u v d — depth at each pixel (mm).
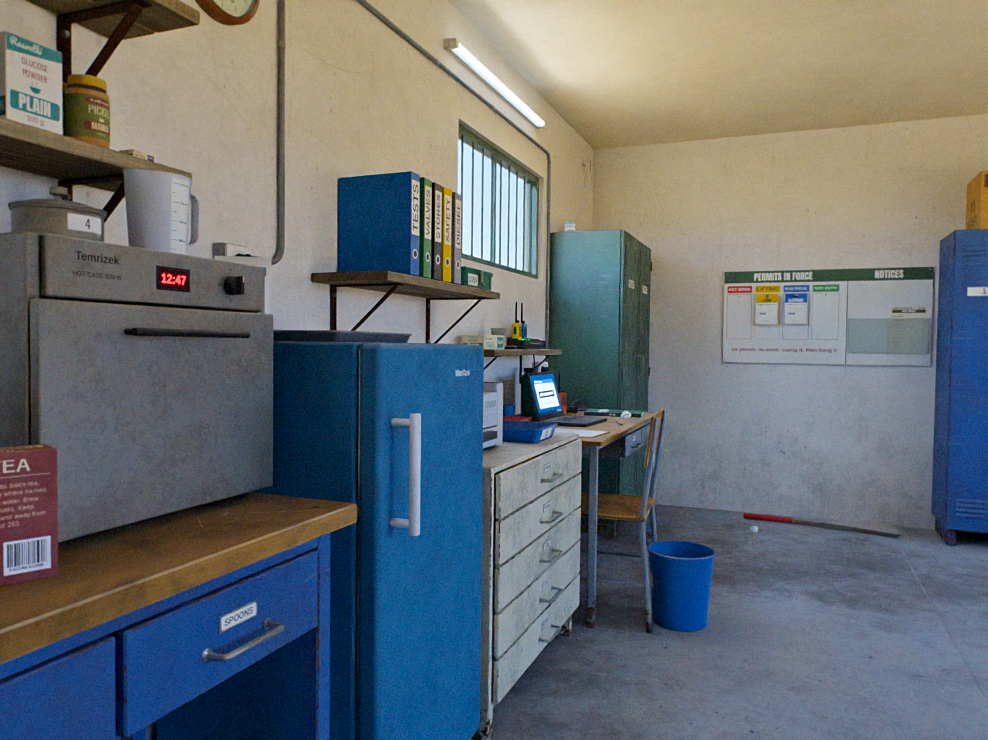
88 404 1035
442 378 1668
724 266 5016
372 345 1423
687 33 3343
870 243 4680
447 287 2489
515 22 3250
